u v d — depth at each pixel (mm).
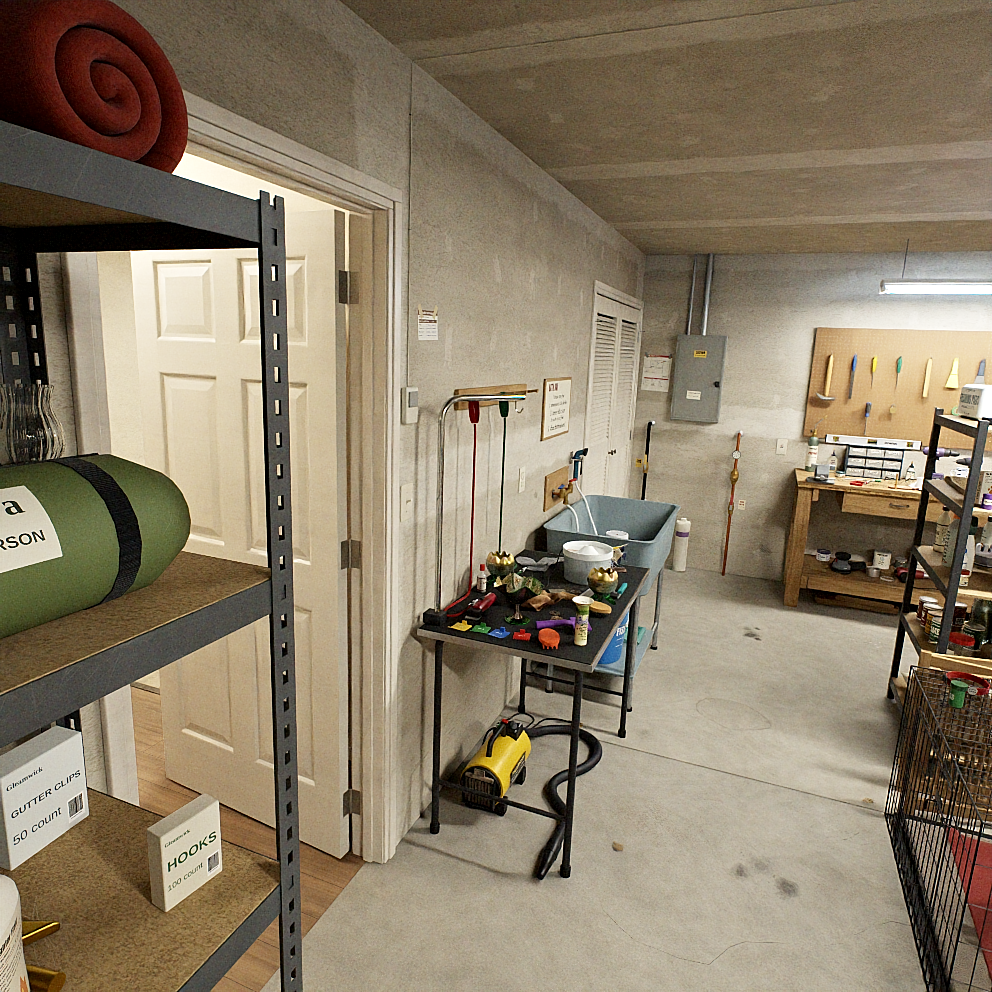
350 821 2395
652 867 2238
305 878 2132
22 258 924
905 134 2253
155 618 681
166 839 828
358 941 1914
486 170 2349
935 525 4760
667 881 2181
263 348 797
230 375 2071
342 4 1538
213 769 2432
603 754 2860
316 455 1965
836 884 2197
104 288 4169
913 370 4626
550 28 1619
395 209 1815
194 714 2435
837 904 2116
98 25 583
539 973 1839
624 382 4964
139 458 4540
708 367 5056
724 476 5242
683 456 5333
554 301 3214
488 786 2380
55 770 945
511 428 2866
